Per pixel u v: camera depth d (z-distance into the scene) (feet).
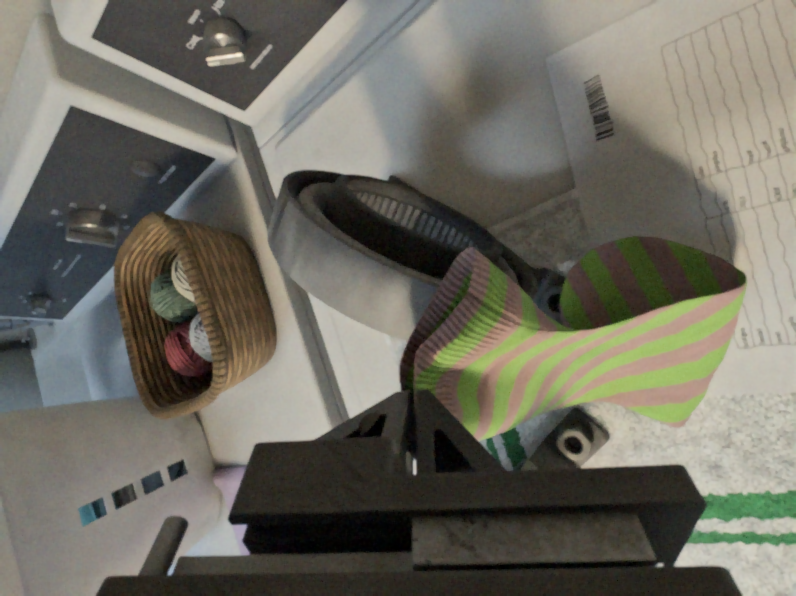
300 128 1.250
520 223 0.885
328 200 0.755
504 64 0.880
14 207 1.616
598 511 0.245
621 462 0.822
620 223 0.775
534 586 0.211
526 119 0.867
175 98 1.433
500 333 0.520
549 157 0.849
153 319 1.726
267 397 1.642
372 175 1.114
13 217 1.672
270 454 0.293
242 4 1.084
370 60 1.081
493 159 0.918
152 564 0.255
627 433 0.810
